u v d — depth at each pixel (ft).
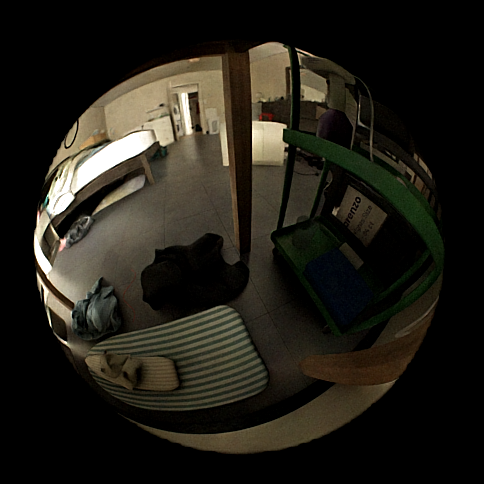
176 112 12.678
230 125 0.798
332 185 1.524
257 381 0.882
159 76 4.567
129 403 0.469
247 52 0.278
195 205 2.731
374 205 1.173
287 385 0.882
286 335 1.231
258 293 1.556
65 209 2.189
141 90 5.390
